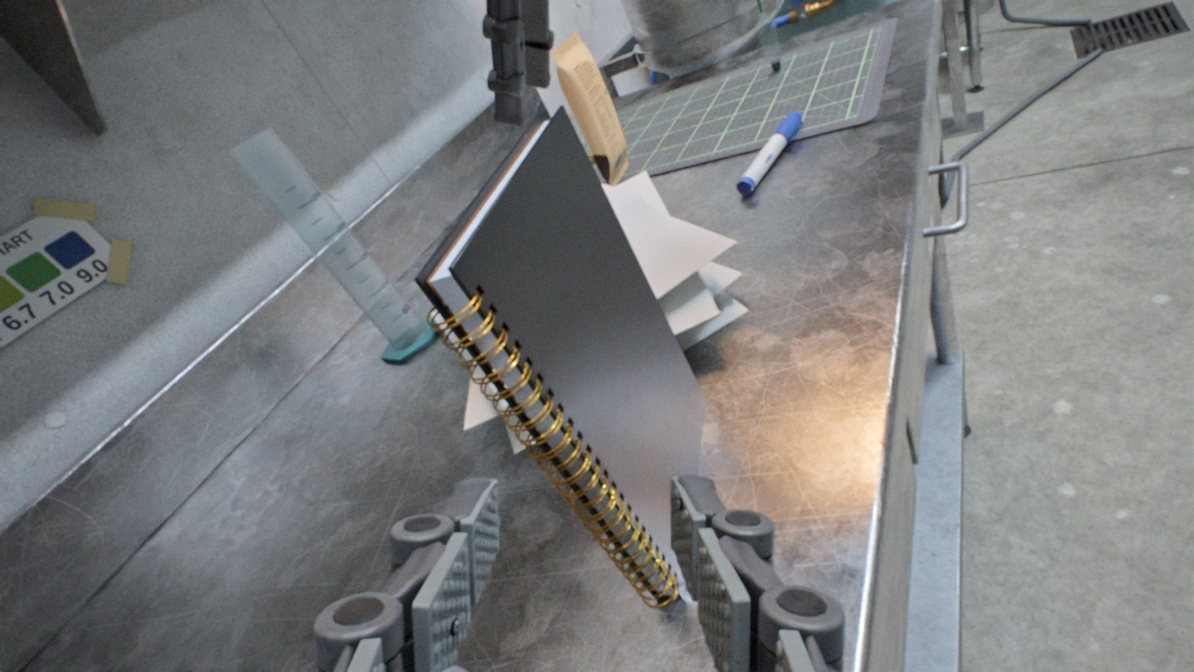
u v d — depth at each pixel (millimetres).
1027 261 1553
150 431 613
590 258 284
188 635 461
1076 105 1962
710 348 445
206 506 605
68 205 585
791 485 327
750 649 129
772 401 379
